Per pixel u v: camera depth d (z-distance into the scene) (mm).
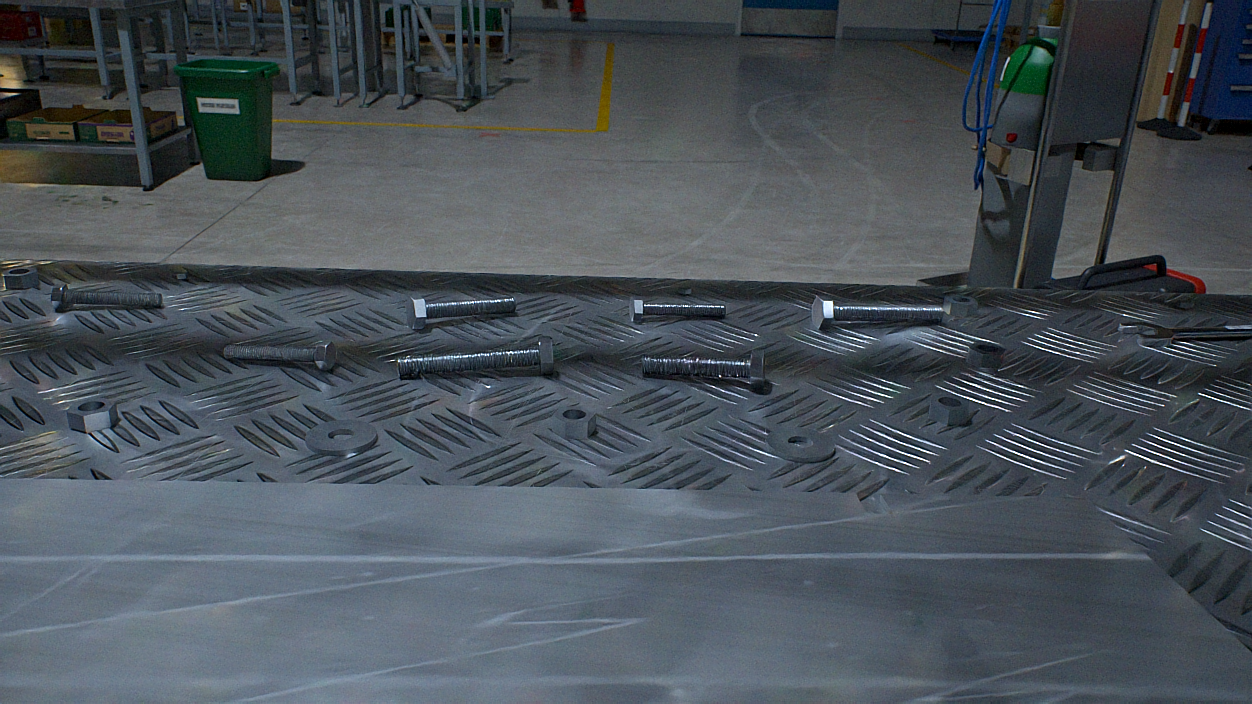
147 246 4203
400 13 7141
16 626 311
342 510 392
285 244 4290
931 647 314
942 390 526
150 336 560
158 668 292
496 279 667
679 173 5761
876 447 466
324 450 442
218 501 397
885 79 9703
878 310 605
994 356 552
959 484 437
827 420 490
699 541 376
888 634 320
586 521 389
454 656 302
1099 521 403
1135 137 7224
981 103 8488
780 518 396
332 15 7157
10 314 583
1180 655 314
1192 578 378
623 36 12672
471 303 594
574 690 287
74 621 314
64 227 4410
